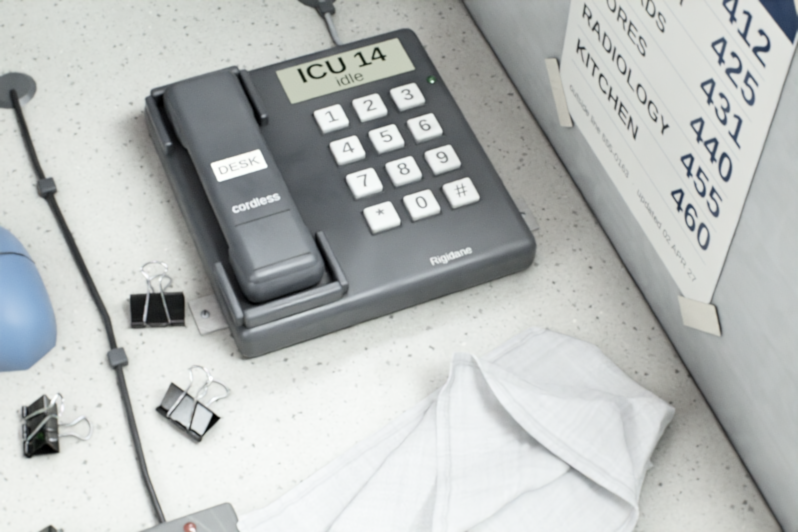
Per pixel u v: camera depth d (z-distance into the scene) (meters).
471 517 0.790
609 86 0.877
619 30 0.841
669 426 0.867
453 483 0.818
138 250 0.925
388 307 0.891
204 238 0.897
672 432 0.865
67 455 0.839
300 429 0.857
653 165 0.853
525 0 0.960
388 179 0.928
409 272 0.887
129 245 0.927
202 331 0.890
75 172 0.960
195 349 0.885
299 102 0.962
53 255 0.921
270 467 0.841
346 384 0.875
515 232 0.908
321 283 0.880
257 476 0.838
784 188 0.724
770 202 0.741
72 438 0.846
